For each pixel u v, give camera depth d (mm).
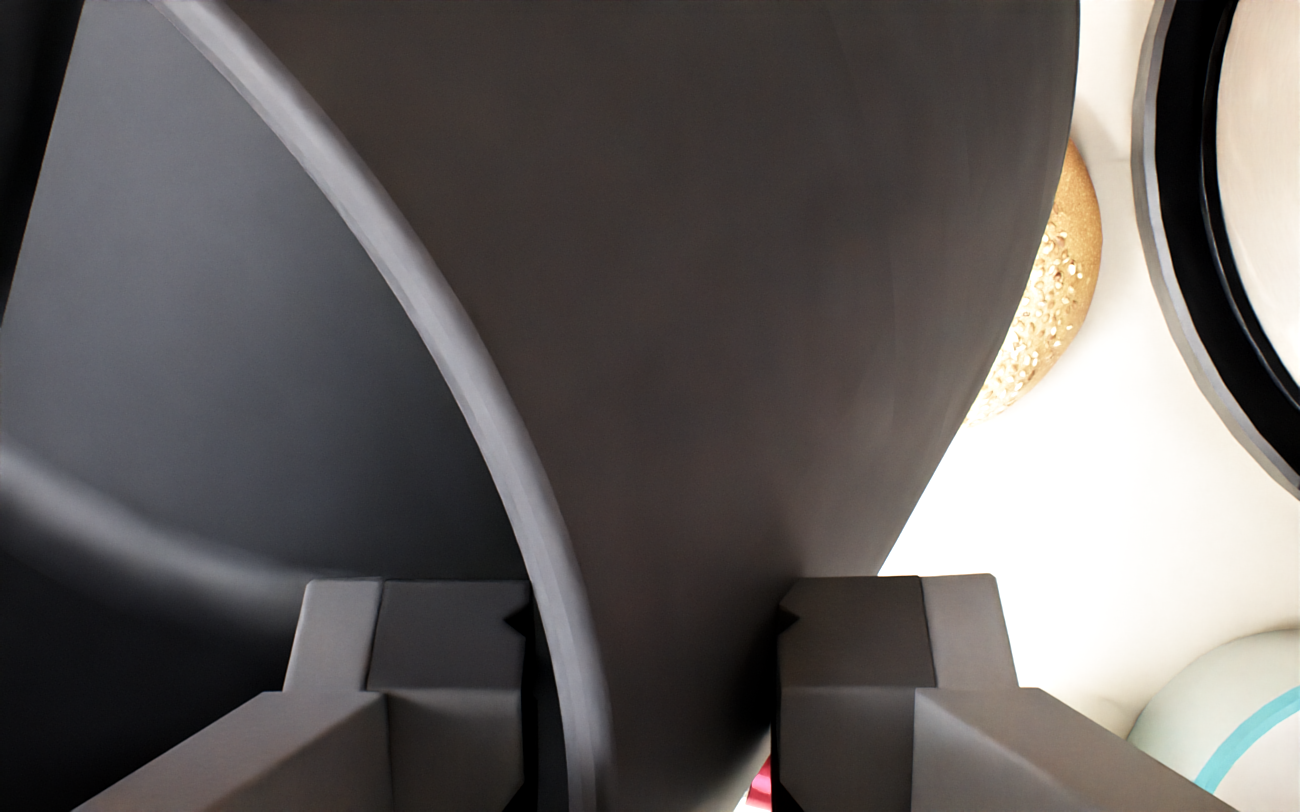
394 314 279
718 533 176
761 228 181
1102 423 601
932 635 185
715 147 177
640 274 167
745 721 190
